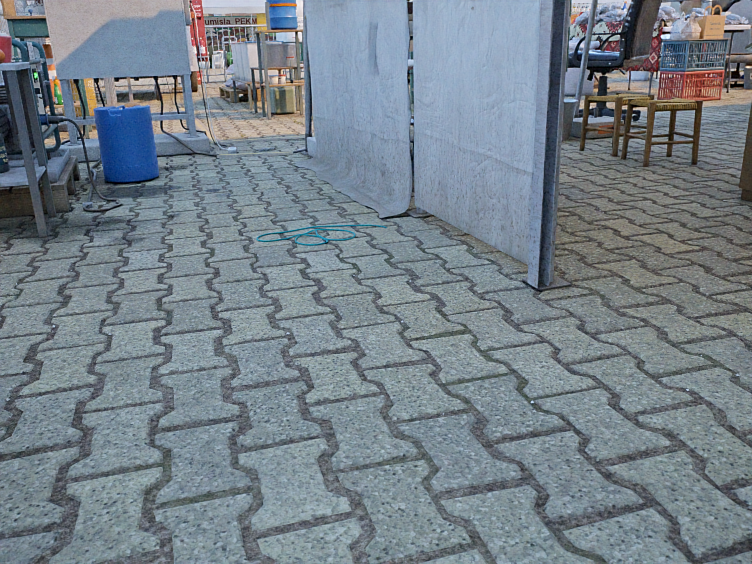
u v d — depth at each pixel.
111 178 3.540
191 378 1.429
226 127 5.943
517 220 1.949
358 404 1.305
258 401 1.327
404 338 1.601
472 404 1.301
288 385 1.386
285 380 1.415
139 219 2.787
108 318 1.773
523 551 0.918
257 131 5.630
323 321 1.703
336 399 1.334
